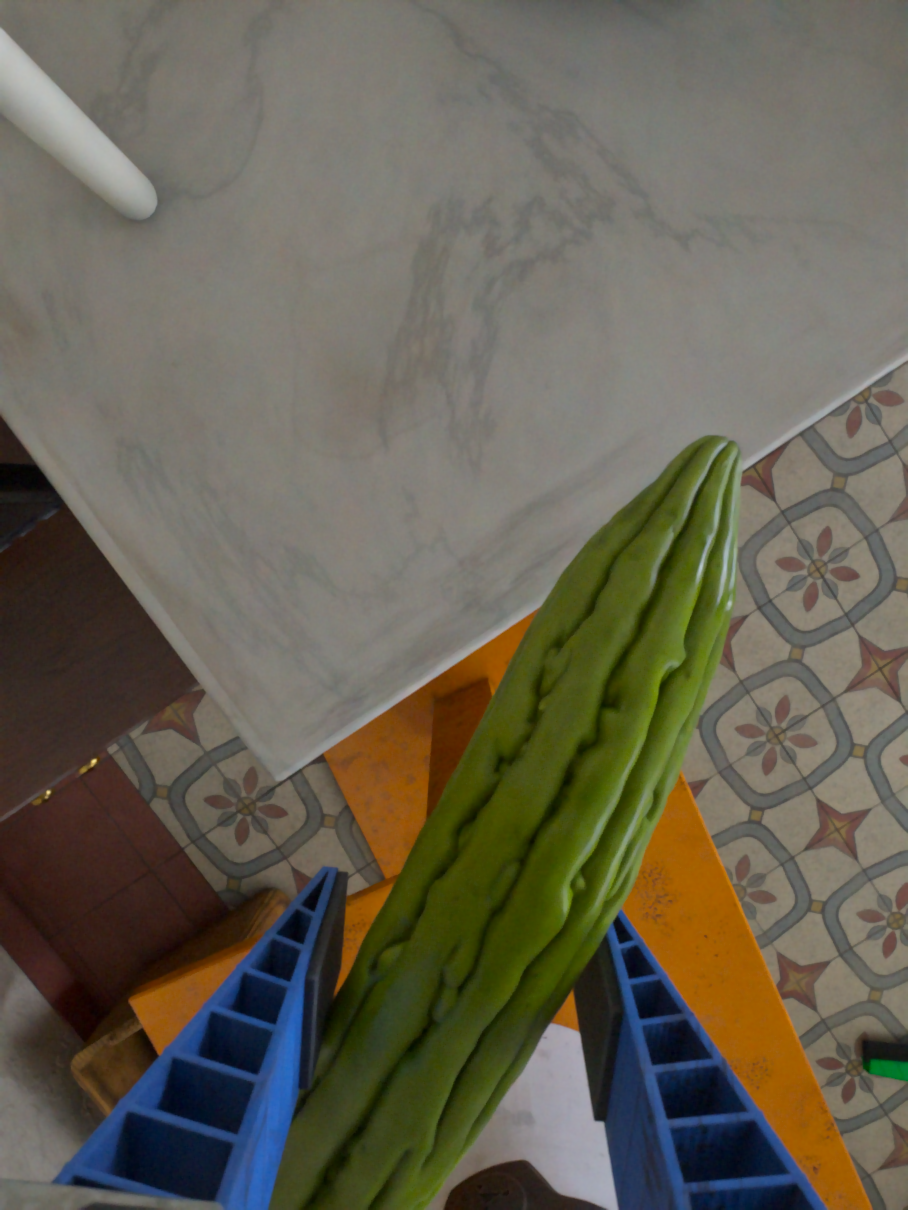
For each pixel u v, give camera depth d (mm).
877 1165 1502
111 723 748
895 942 1442
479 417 417
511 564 427
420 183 402
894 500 1336
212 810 1408
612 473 421
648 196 402
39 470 608
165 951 1443
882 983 1452
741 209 403
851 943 1442
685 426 418
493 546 426
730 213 404
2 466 559
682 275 408
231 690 436
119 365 413
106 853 1418
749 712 1385
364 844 1416
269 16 391
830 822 1411
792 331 411
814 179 401
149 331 411
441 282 408
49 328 411
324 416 417
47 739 750
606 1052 132
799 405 416
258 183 401
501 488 422
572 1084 442
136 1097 104
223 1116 111
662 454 420
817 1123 486
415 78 395
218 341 412
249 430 418
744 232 405
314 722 439
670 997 134
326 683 436
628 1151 120
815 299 409
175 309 410
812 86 396
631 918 468
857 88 396
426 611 430
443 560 427
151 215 403
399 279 408
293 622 431
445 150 399
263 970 137
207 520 424
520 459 420
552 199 403
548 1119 418
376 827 1399
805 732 1389
